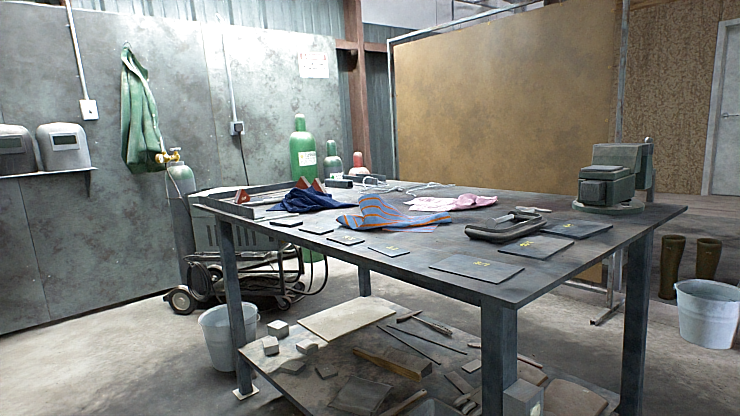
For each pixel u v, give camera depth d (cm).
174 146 312.3
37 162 262.7
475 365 159.7
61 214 273.3
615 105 612.5
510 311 75.9
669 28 550.2
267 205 163.8
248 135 348.2
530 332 231.1
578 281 297.0
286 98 366.7
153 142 287.0
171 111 308.4
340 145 409.7
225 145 336.7
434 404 133.8
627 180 119.7
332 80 395.4
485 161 294.3
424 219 116.7
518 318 247.9
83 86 271.6
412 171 349.3
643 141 594.0
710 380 183.2
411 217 124.8
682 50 544.0
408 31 480.3
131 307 299.6
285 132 369.8
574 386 138.8
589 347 213.3
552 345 217.0
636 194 585.5
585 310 253.2
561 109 249.0
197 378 207.0
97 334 261.3
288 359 173.6
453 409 128.8
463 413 126.8
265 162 360.7
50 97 263.2
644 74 579.3
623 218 111.6
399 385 151.9
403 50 333.6
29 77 255.9
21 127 242.0
